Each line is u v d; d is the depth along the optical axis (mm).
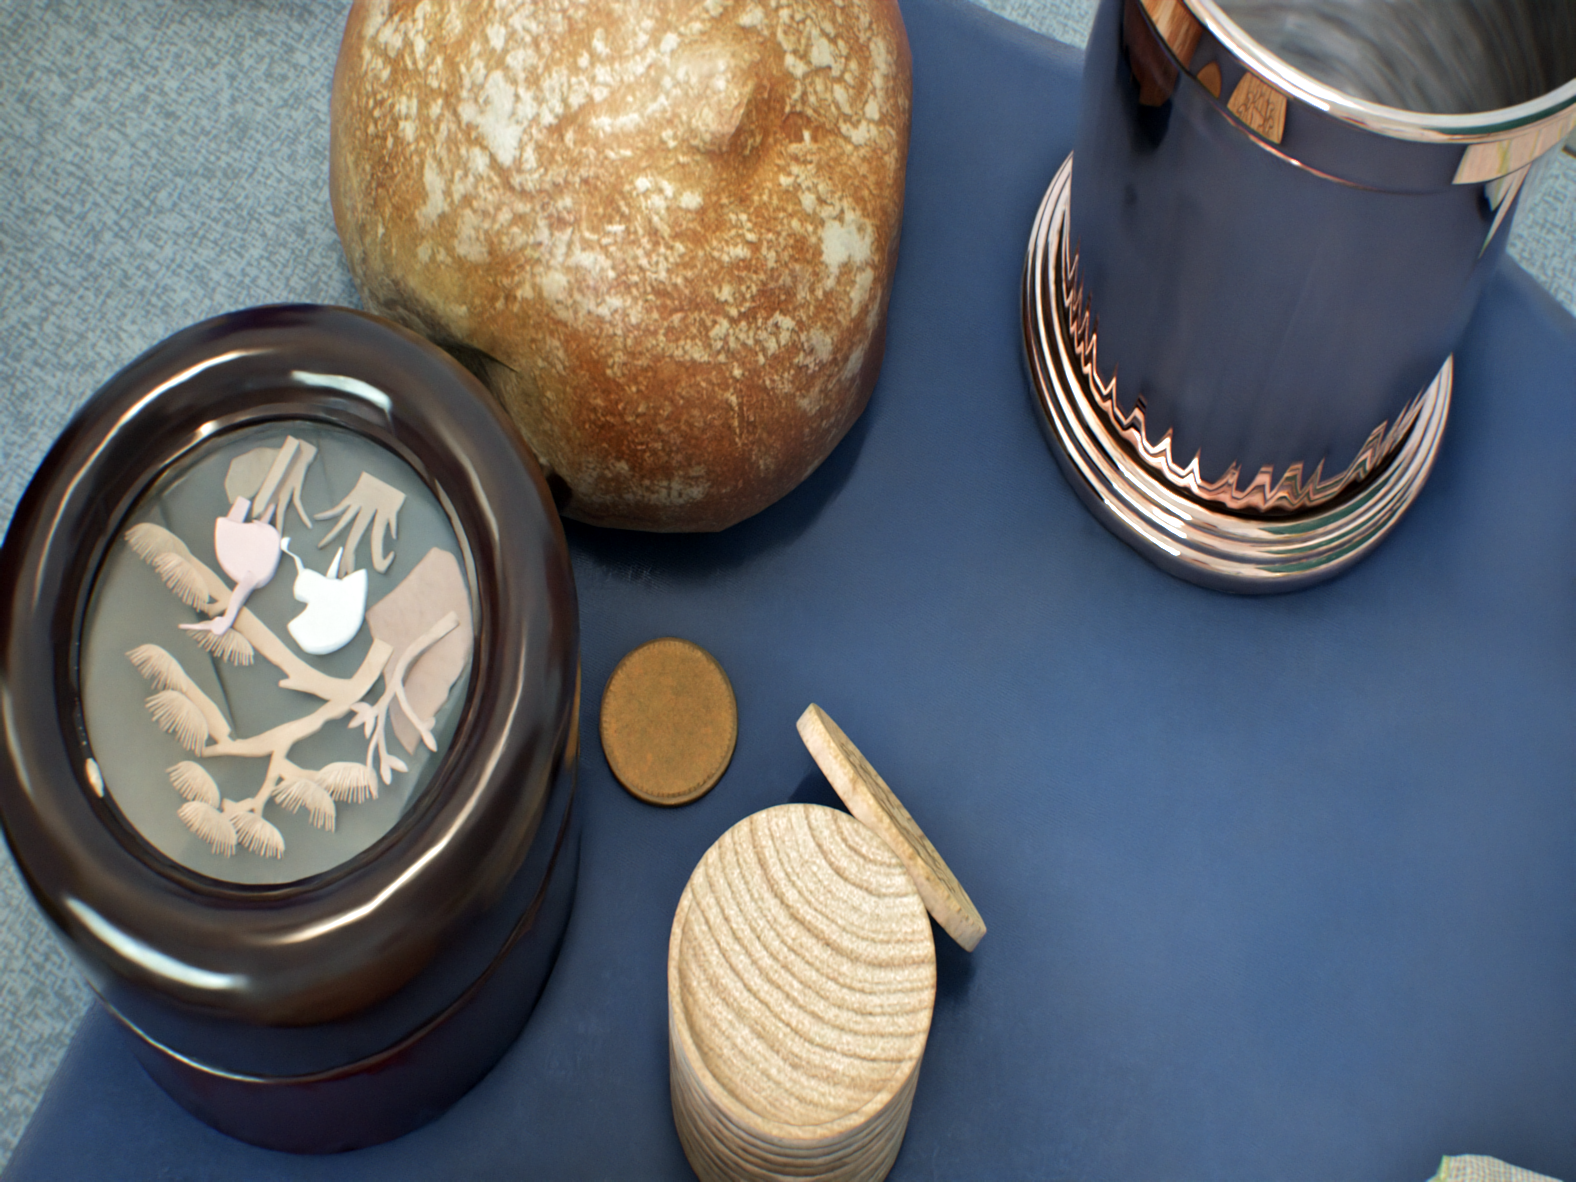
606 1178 337
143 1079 338
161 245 391
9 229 391
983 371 391
